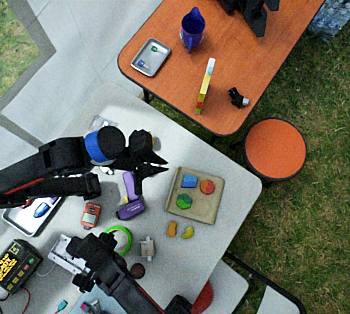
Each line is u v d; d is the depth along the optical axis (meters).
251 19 1.221
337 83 2.056
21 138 1.036
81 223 1.031
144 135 0.615
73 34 0.951
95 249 0.718
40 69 0.912
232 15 1.289
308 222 1.798
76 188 0.891
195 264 1.026
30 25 0.771
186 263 1.025
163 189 1.086
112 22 1.106
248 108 1.181
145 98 1.681
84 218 1.035
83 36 1.003
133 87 1.688
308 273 1.722
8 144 0.992
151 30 1.253
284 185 1.863
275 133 1.459
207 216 1.049
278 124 1.473
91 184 0.948
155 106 1.961
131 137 0.635
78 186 0.900
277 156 1.430
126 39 1.279
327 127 1.974
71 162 0.581
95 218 1.037
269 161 1.422
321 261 1.756
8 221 1.014
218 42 1.252
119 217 1.022
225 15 1.287
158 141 1.132
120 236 1.039
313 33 2.123
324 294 1.711
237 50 1.246
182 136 1.141
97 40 1.089
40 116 1.057
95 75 1.230
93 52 1.114
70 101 1.178
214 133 1.151
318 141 1.946
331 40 2.146
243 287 1.283
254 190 1.099
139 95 1.854
